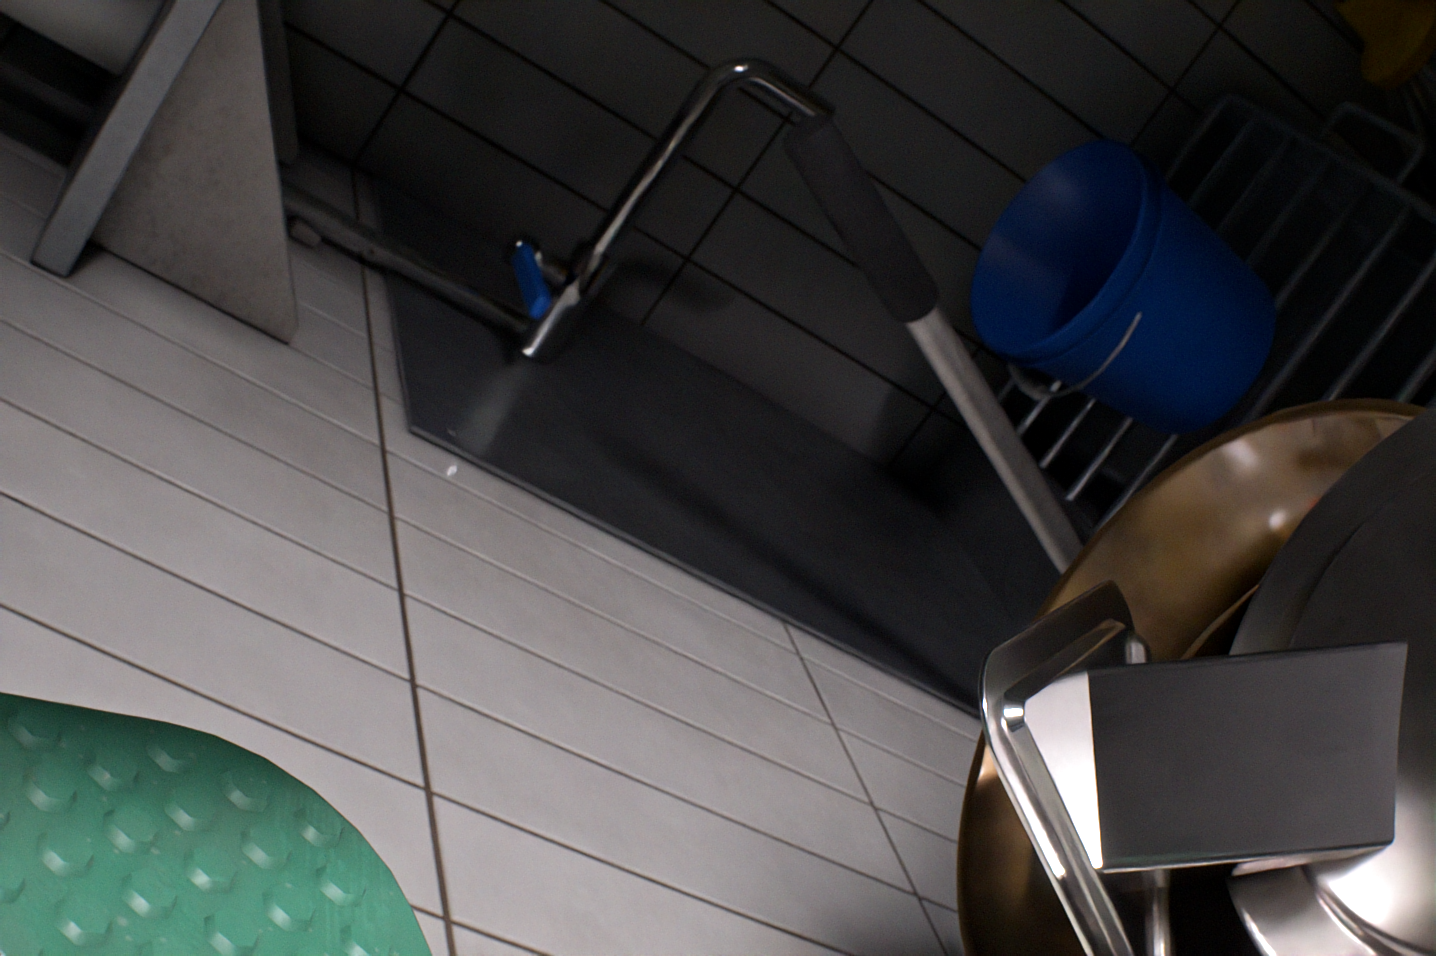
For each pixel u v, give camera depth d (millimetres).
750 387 1580
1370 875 144
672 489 1164
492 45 1372
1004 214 1365
